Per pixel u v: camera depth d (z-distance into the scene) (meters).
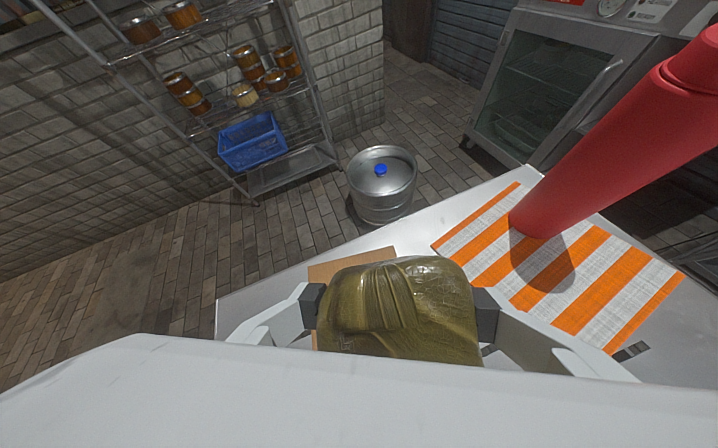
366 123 1.720
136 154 1.278
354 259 0.248
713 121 0.095
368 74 1.403
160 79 0.993
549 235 0.206
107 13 0.822
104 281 1.447
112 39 0.887
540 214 0.191
